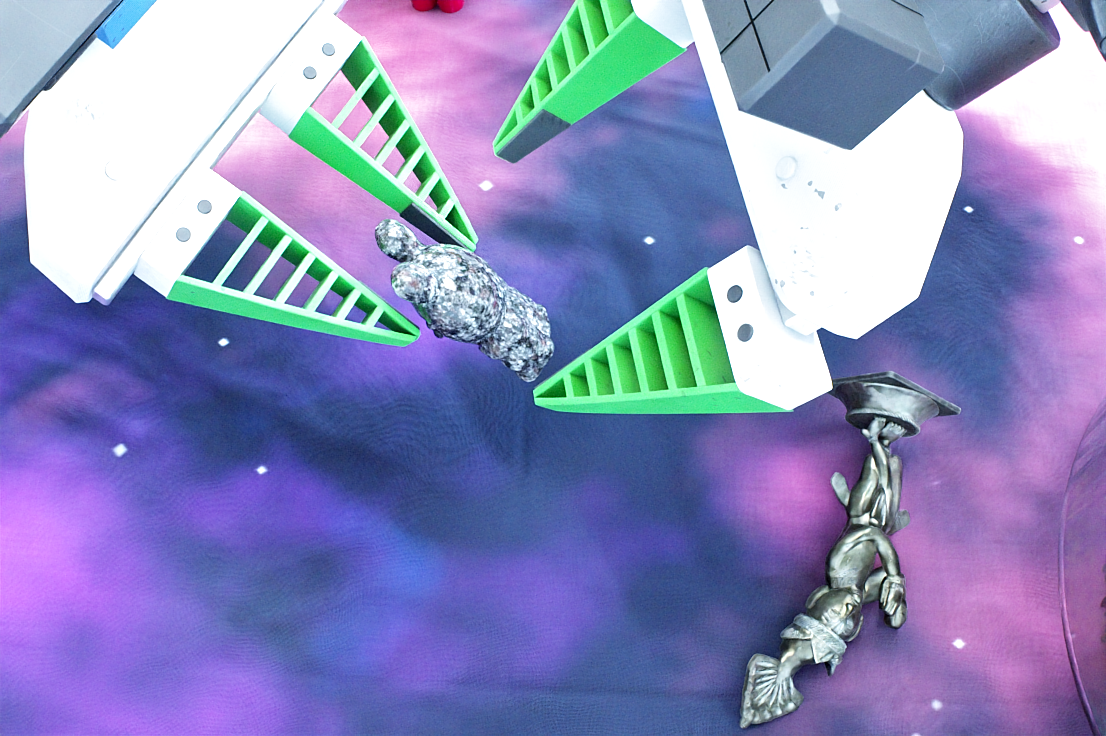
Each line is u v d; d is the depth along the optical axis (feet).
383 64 1.614
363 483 1.293
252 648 1.201
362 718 1.162
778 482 1.281
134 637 1.208
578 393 0.963
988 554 1.230
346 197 1.496
